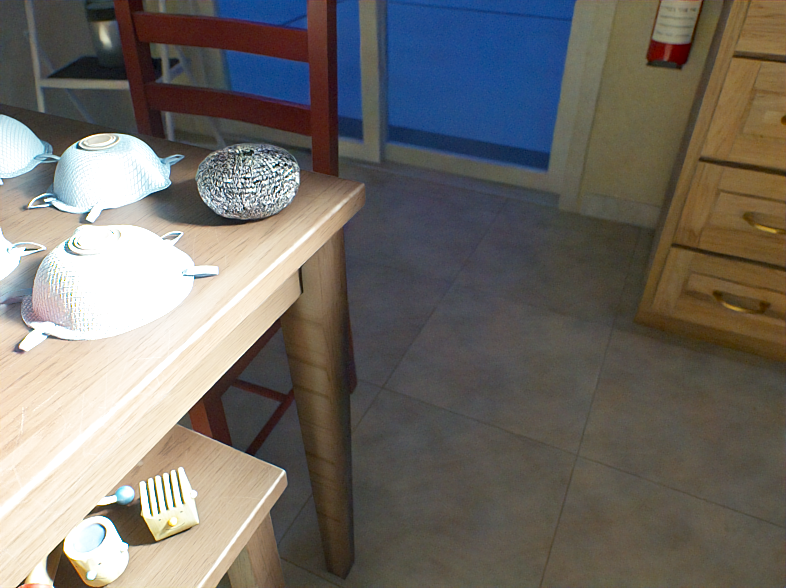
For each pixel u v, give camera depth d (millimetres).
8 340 447
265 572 779
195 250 543
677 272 1378
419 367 1483
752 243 1271
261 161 568
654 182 1921
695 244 1325
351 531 1015
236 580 788
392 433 1319
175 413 516
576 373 1464
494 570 1072
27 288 484
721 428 1326
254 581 762
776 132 1145
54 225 580
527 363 1492
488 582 1055
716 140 1192
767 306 1321
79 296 444
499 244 1928
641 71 1762
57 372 420
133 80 1113
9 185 647
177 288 491
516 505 1176
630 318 1629
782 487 1205
